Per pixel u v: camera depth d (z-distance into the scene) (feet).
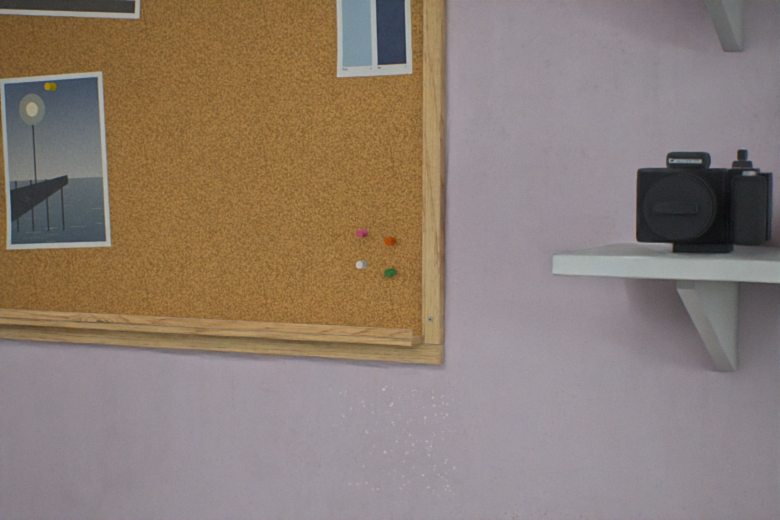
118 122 7.191
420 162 6.665
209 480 7.158
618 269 5.667
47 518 7.487
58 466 7.450
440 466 6.745
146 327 7.064
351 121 6.771
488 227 6.612
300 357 6.961
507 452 6.632
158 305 7.163
